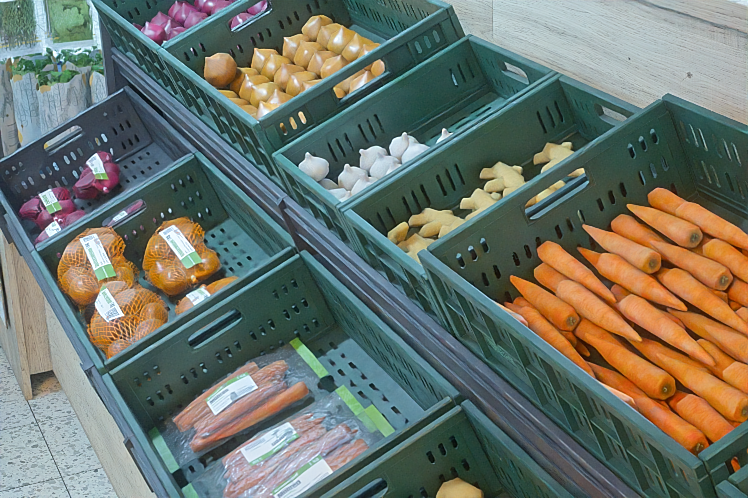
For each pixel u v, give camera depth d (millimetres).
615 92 2158
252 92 2775
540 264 1896
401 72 2466
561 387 1603
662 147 1913
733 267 1678
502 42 2467
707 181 1919
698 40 1940
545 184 1858
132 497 2949
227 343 2452
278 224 2584
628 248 1782
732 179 1848
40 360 3749
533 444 1747
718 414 1485
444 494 1902
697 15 1912
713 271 1673
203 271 2815
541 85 2186
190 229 2889
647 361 1605
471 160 2172
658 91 2051
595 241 1919
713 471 1324
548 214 1875
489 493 1985
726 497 1269
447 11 2461
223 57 2853
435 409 1942
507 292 1923
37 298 3692
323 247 2313
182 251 2845
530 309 1764
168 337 2407
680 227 1772
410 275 1959
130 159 3563
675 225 1782
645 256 1750
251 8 3225
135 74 3322
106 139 3736
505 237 1861
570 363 1513
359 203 2120
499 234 1856
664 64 2025
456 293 1766
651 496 1499
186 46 2912
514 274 1885
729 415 1477
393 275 2089
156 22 3409
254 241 2923
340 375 2399
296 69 2808
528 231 1872
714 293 1677
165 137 3315
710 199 1941
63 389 3605
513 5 2407
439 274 1778
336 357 2449
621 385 1623
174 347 2415
